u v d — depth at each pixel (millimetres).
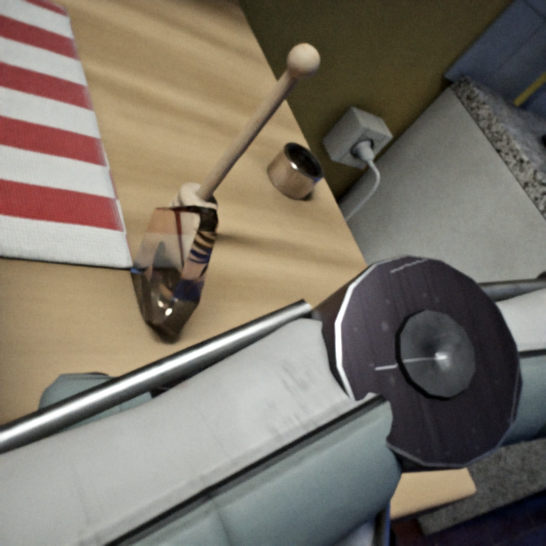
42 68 287
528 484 1314
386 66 876
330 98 896
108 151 284
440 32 853
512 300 55
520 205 840
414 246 982
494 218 870
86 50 325
